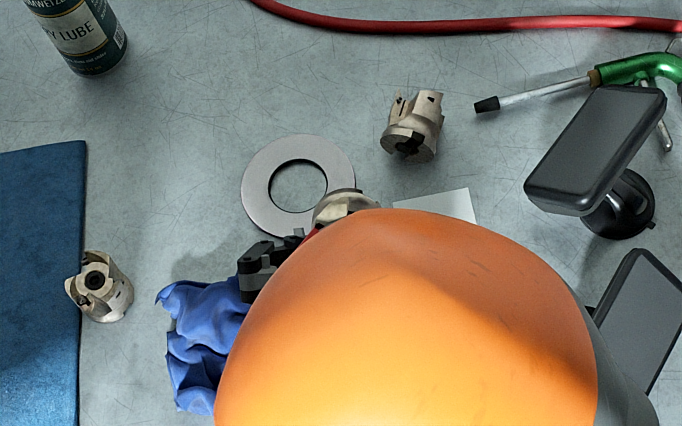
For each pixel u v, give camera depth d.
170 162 0.913
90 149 0.929
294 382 0.277
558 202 0.757
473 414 0.275
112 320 0.852
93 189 0.912
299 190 0.885
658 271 0.722
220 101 0.932
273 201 0.878
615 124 0.773
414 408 0.269
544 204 0.780
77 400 0.829
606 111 0.792
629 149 0.749
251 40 0.955
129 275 0.873
